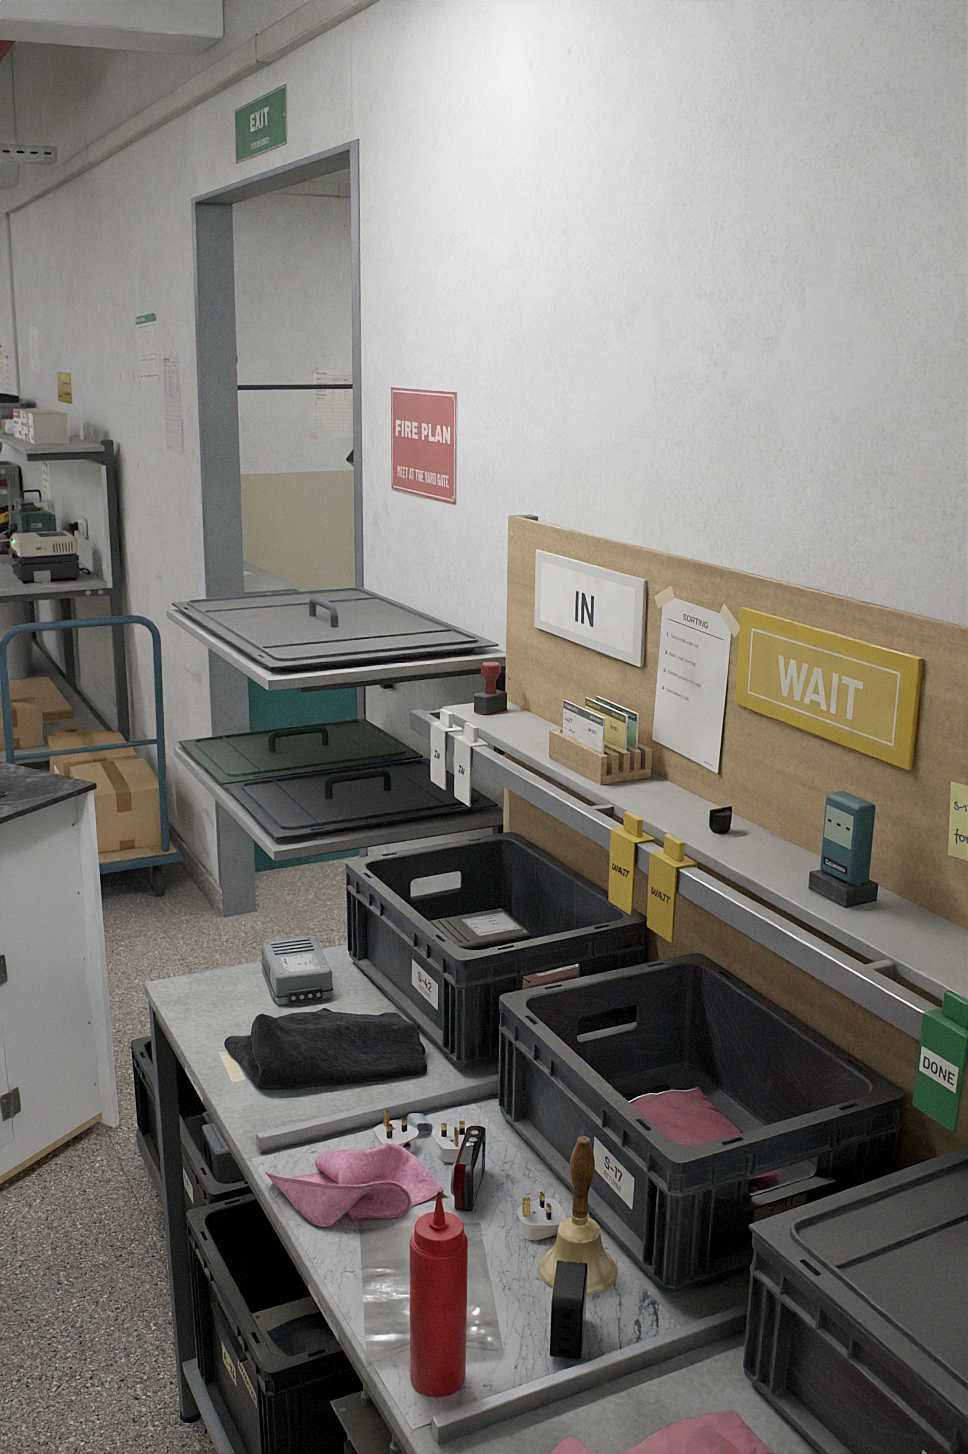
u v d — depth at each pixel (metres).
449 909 2.185
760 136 1.595
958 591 1.402
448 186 2.342
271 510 6.118
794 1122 1.392
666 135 1.761
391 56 2.491
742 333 1.671
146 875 4.633
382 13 2.505
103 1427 2.240
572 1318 1.271
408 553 2.675
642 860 1.575
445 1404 1.231
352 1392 1.860
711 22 1.649
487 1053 1.822
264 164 3.190
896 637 1.401
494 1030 1.831
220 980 2.068
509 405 2.233
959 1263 1.163
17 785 2.870
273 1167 1.594
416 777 2.481
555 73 1.987
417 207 2.463
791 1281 1.169
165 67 3.878
